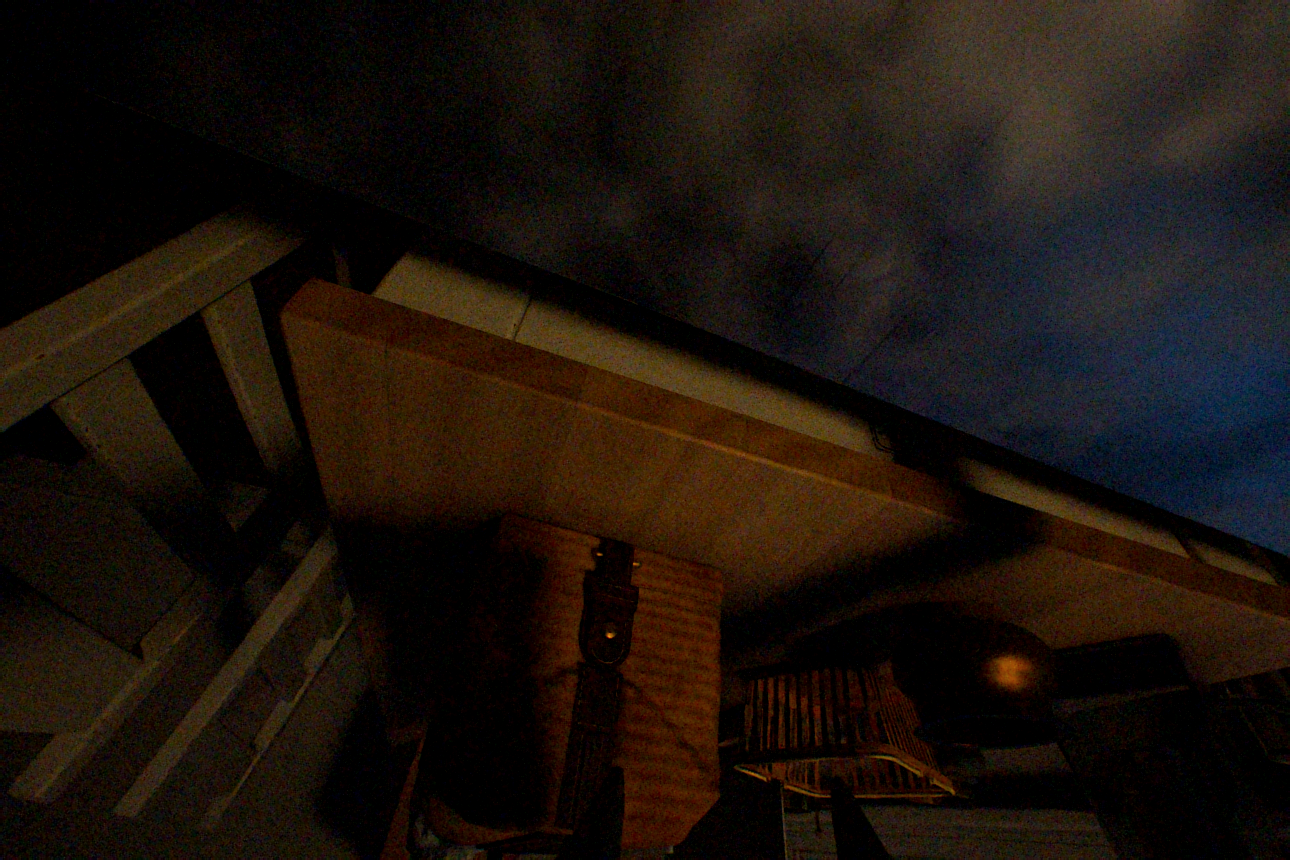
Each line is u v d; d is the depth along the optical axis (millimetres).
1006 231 166
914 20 129
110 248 1084
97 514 1553
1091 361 201
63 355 309
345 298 229
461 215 177
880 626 396
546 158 161
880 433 346
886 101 142
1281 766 742
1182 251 166
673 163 159
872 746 373
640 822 235
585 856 111
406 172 168
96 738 455
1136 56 131
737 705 587
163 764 607
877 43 133
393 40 141
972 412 226
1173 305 181
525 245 184
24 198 1011
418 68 145
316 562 792
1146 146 145
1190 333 188
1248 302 178
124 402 367
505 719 238
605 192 167
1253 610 332
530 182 167
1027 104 140
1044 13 126
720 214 170
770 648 447
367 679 1528
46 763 431
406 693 674
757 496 282
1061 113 141
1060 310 185
